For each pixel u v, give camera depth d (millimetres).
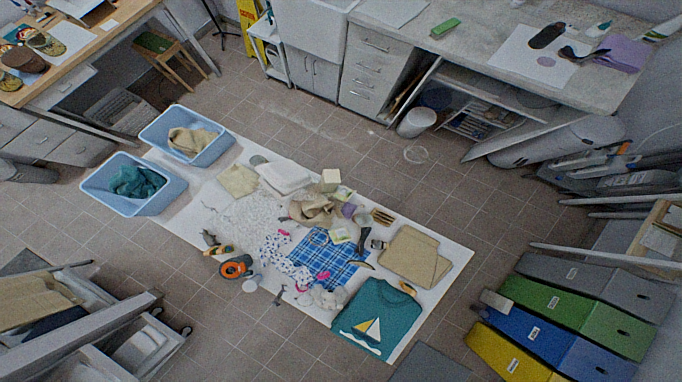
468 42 895
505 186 1639
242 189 865
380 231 825
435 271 765
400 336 704
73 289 1386
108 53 1625
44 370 881
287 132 1811
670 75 928
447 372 1371
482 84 1127
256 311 1498
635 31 851
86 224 1688
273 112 1861
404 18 930
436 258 770
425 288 748
